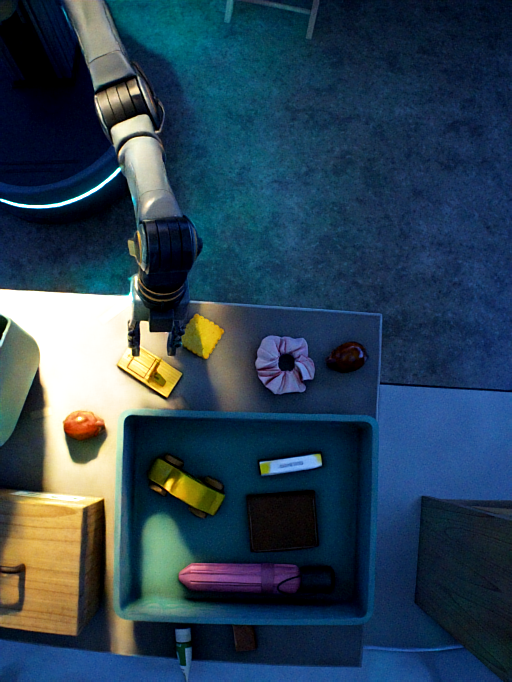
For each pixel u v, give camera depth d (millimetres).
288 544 1033
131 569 1027
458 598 1384
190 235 793
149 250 779
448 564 1480
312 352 1095
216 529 1049
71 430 1024
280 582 992
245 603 1012
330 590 1001
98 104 949
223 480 1059
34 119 1588
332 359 1069
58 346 1080
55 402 1068
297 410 1083
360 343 1100
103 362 1080
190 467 1060
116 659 1513
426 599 1620
